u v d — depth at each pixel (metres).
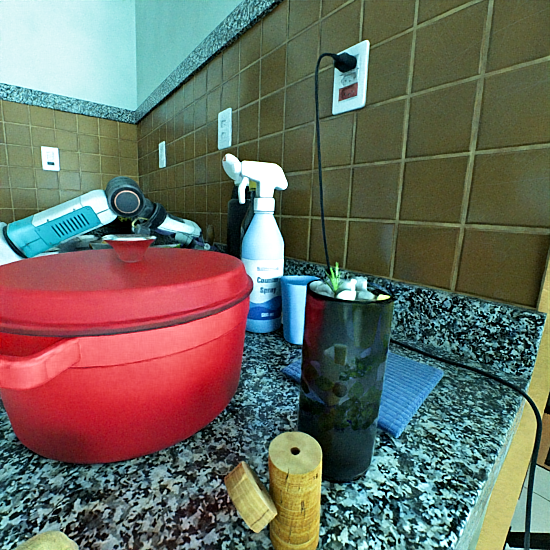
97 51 1.469
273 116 0.710
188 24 1.042
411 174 0.462
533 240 0.349
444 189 0.425
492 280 0.388
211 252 0.372
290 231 0.703
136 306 0.188
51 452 0.203
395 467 0.221
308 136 0.627
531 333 0.344
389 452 0.236
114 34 1.503
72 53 1.402
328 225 0.609
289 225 0.704
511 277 0.370
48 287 0.185
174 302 0.202
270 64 0.700
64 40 1.371
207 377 0.237
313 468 0.148
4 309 0.177
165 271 0.248
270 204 0.452
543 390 0.350
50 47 1.342
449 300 0.417
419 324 0.456
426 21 0.416
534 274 0.351
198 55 0.958
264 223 0.449
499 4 0.347
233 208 0.645
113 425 0.199
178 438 0.230
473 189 0.395
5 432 0.238
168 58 1.218
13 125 1.304
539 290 0.348
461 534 0.173
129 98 1.611
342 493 0.199
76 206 0.510
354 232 0.560
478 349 0.392
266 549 0.162
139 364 0.193
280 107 0.687
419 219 0.459
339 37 0.538
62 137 1.438
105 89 1.526
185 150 1.141
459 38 0.386
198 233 0.663
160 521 0.175
